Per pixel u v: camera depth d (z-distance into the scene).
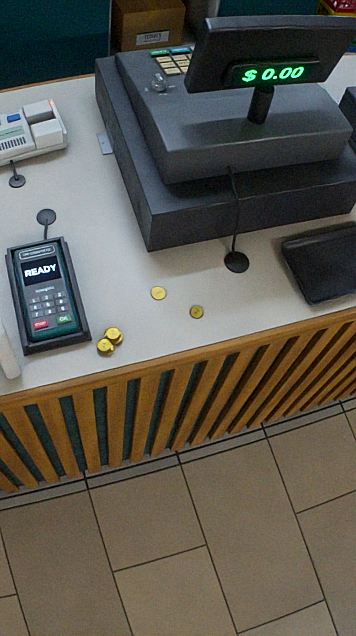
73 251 0.925
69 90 1.115
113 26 2.388
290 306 0.917
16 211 0.953
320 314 0.916
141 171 0.885
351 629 1.474
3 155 0.971
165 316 0.885
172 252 0.943
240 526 1.613
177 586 1.510
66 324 0.820
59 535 1.547
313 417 1.802
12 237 0.927
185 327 0.879
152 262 0.930
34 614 1.423
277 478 1.695
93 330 0.861
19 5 1.879
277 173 0.914
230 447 1.729
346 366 1.353
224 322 0.890
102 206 0.975
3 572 1.472
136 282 0.909
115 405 1.039
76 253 0.924
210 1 2.238
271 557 1.574
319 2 2.469
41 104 1.024
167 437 1.409
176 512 1.617
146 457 1.689
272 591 1.524
